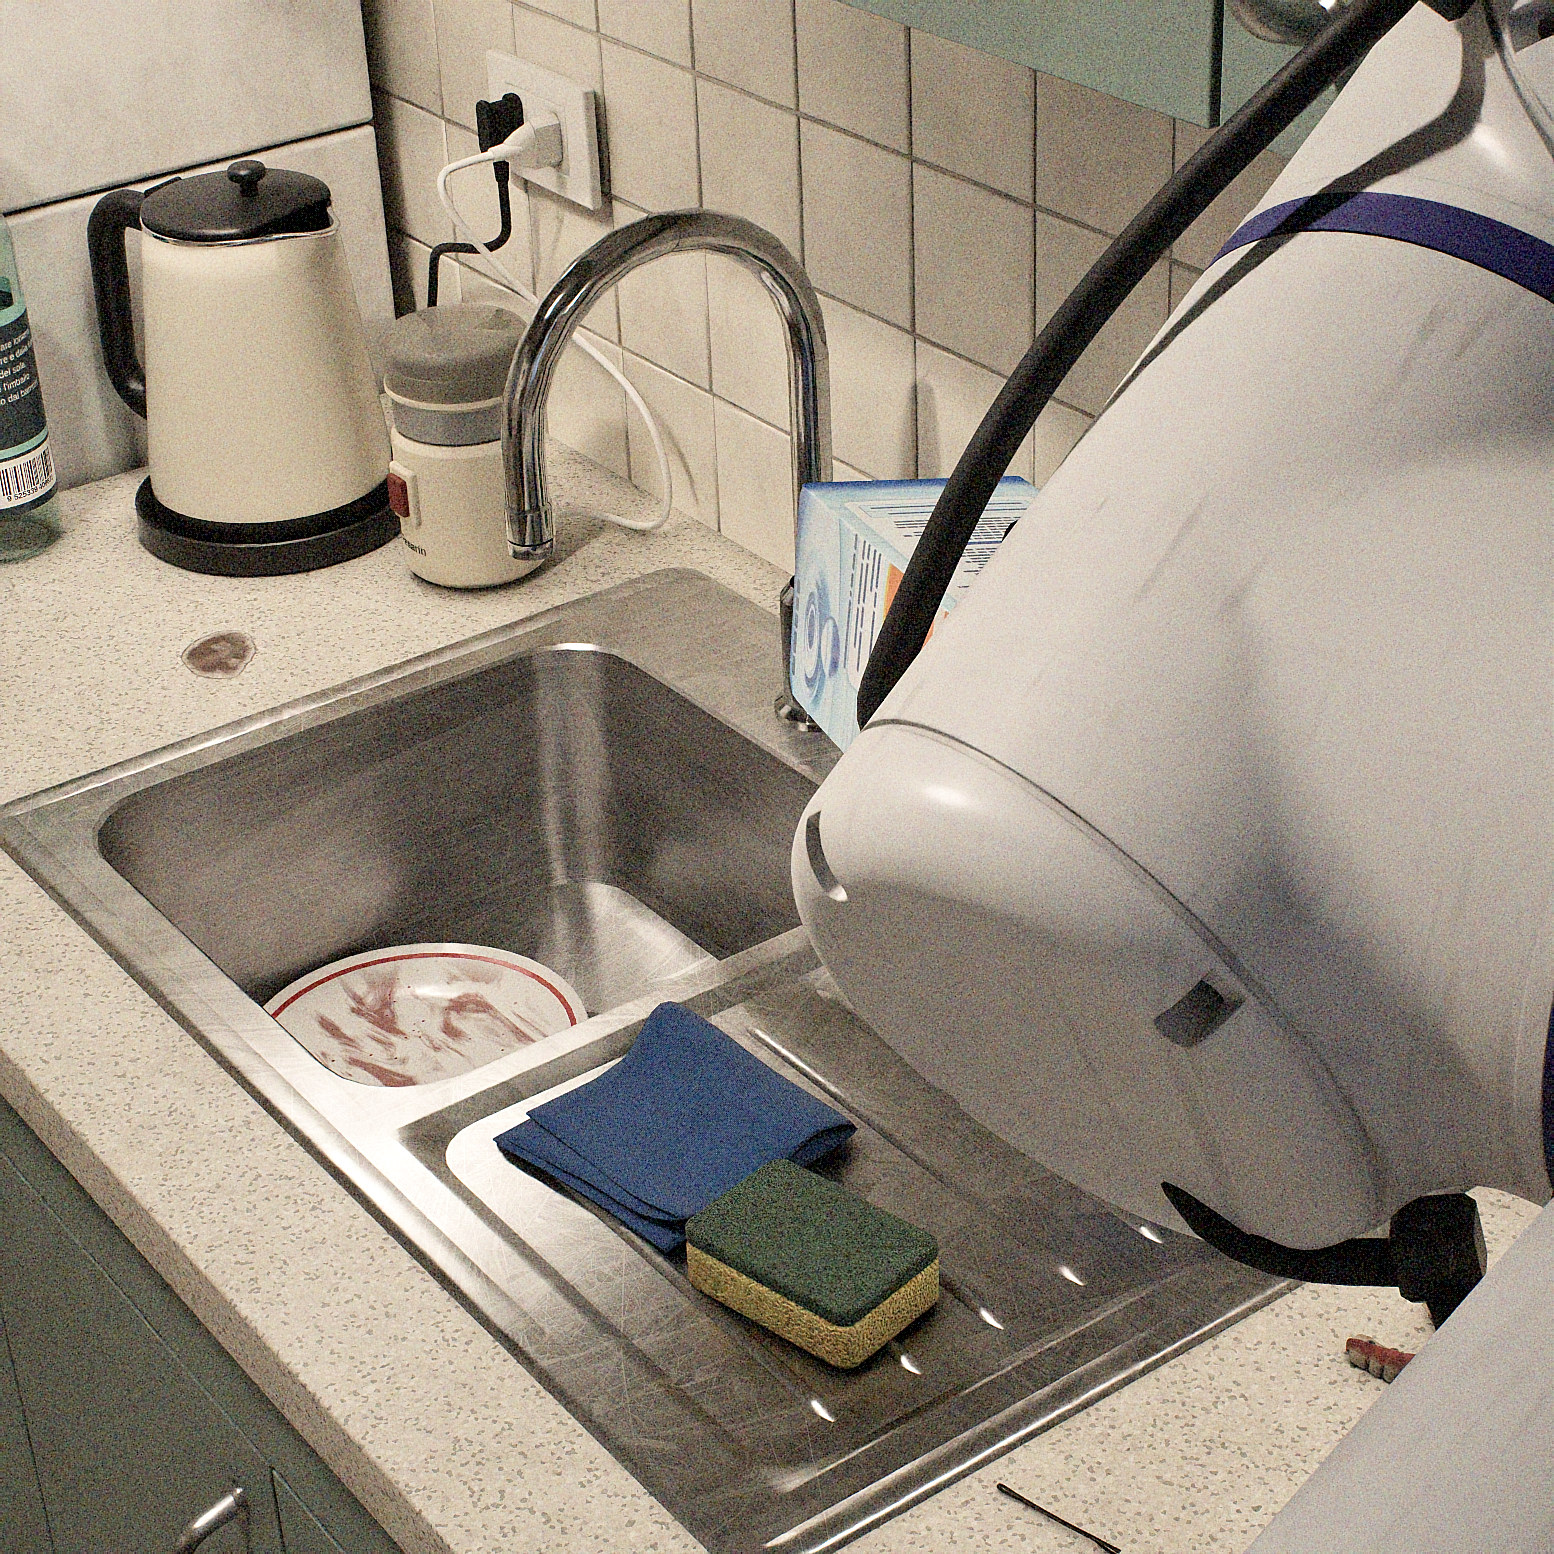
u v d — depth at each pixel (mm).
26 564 1940
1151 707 396
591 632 1822
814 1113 1380
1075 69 997
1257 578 403
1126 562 412
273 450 1885
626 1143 1380
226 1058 1455
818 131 1702
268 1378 1296
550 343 1501
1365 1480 285
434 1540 1187
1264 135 441
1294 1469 1191
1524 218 428
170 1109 1427
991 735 401
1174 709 395
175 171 2012
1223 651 399
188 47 1973
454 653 1804
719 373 1874
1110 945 386
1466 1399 289
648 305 1917
